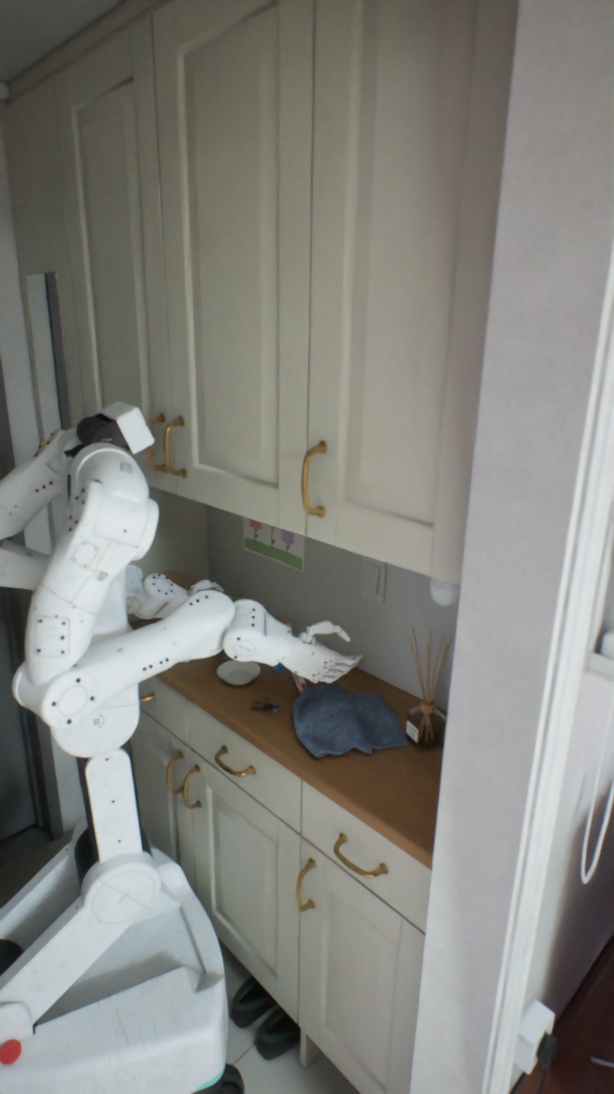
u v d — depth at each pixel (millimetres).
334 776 1219
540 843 840
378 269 881
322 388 1004
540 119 621
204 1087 1294
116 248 1353
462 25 732
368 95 839
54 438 1253
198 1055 1269
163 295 1262
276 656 1143
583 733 907
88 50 1305
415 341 862
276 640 1140
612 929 1394
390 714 1399
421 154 798
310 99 902
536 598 734
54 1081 1191
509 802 823
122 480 899
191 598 1115
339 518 1038
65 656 874
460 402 831
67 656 876
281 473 1118
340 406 985
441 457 870
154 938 1546
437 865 943
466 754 858
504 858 848
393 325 882
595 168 596
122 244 1333
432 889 962
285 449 1097
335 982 1342
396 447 924
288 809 1327
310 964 1394
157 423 1379
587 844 1071
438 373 853
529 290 664
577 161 605
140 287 1324
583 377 643
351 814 1178
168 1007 1310
